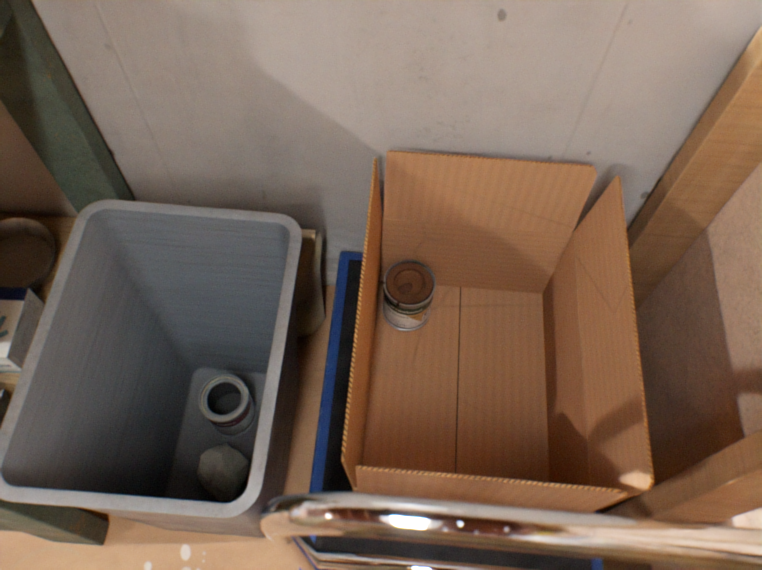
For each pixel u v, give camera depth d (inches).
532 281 46.00
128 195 44.72
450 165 36.55
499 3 30.07
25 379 30.56
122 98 37.55
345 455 28.35
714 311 38.41
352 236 48.31
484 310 46.77
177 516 34.89
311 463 48.49
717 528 15.50
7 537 45.86
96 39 33.92
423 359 44.97
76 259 33.77
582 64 32.74
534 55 32.48
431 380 44.28
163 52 34.28
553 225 39.99
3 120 40.13
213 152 41.09
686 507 33.57
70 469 34.35
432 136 38.16
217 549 45.70
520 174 36.70
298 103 36.70
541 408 43.54
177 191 45.11
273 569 45.18
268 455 34.36
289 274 33.35
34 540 45.79
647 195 41.36
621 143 37.44
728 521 35.22
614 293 33.69
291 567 45.26
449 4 30.32
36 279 44.63
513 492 30.01
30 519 35.91
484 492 30.64
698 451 39.02
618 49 31.79
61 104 35.75
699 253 40.88
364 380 34.86
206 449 48.67
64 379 33.28
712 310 38.65
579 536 15.21
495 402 43.67
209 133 39.55
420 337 45.71
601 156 38.53
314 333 53.26
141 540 45.89
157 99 37.37
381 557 28.23
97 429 36.90
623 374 31.54
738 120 32.29
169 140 40.44
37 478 31.45
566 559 39.63
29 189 46.41
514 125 36.84
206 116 38.26
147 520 39.19
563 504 31.68
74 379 34.21
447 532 15.26
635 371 30.44
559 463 39.44
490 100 35.33
